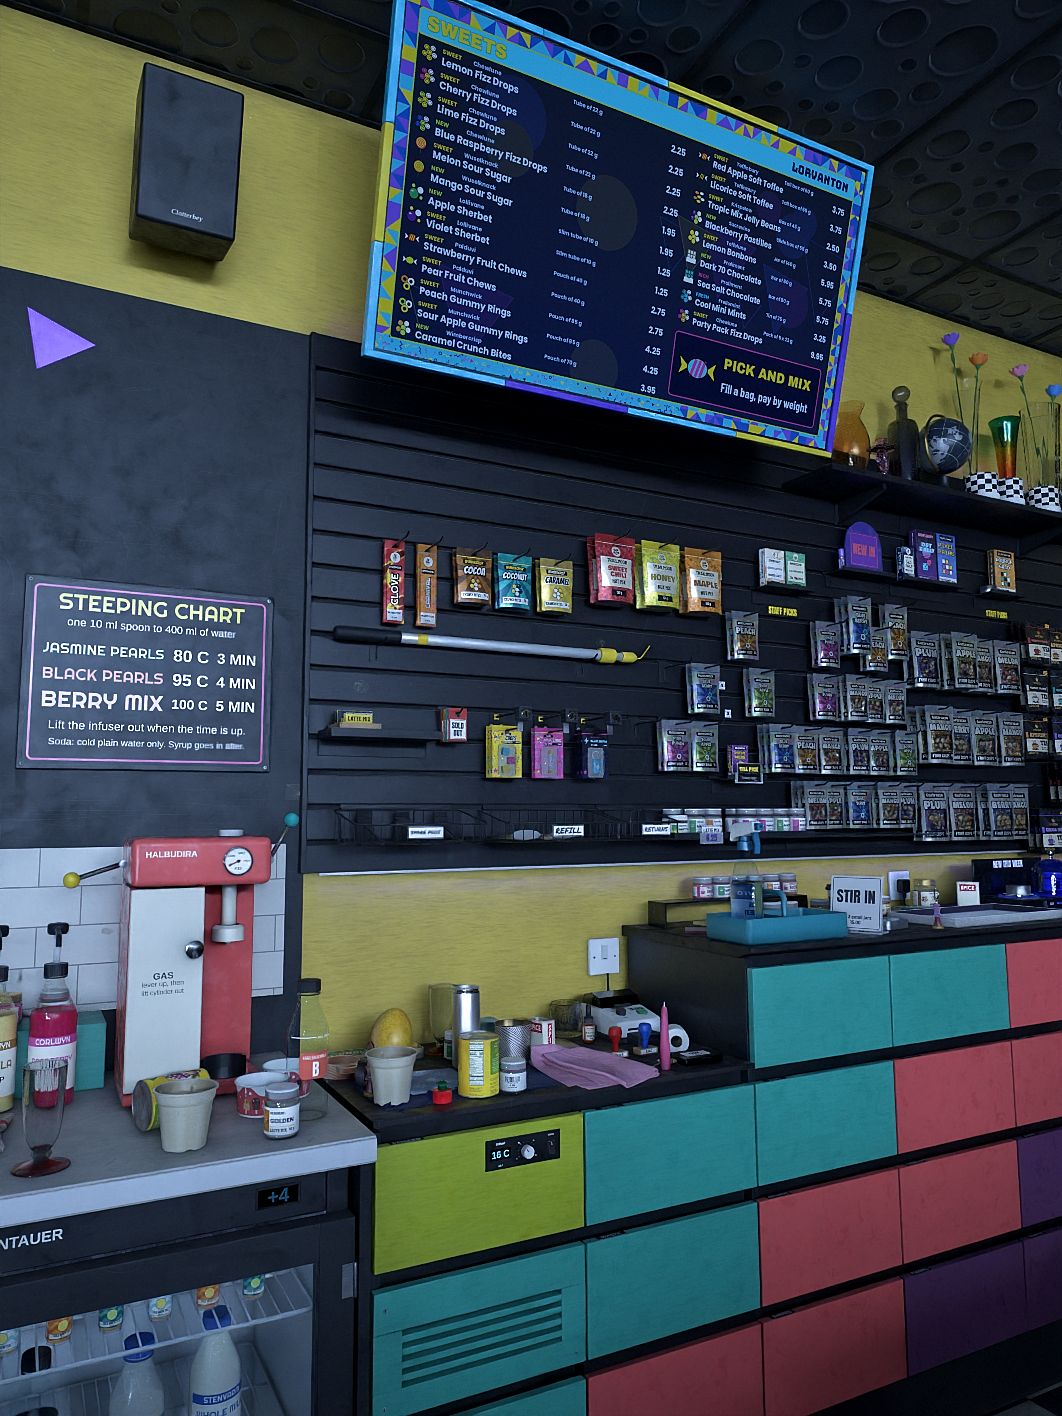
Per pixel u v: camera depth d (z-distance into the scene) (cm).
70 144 202.8
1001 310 324.6
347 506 220.8
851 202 241.8
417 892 221.4
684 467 267.1
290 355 220.3
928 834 278.9
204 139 192.5
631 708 251.0
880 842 286.5
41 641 189.7
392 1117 164.6
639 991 237.3
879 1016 216.9
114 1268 133.2
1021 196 263.8
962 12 203.2
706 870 259.3
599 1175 180.8
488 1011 226.4
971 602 316.6
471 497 235.7
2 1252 130.5
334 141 230.6
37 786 187.9
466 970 224.9
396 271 194.5
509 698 235.0
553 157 205.3
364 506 224.4
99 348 201.4
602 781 244.8
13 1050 163.6
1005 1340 234.7
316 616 214.9
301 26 205.6
